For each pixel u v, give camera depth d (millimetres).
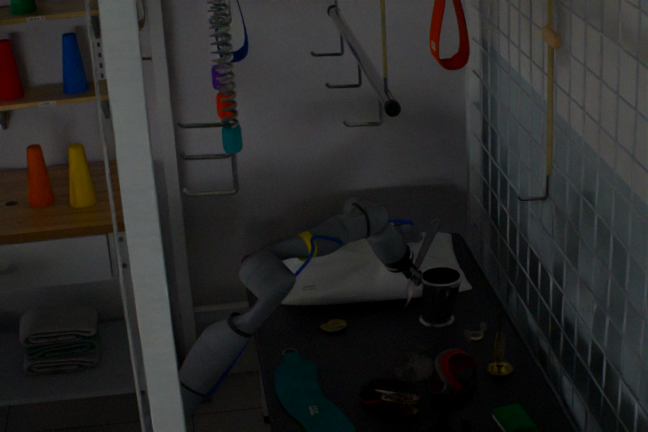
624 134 2555
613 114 2609
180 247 3659
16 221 3264
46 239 3211
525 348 2983
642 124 2443
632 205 2363
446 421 2623
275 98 3672
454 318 3140
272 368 2958
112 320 3891
